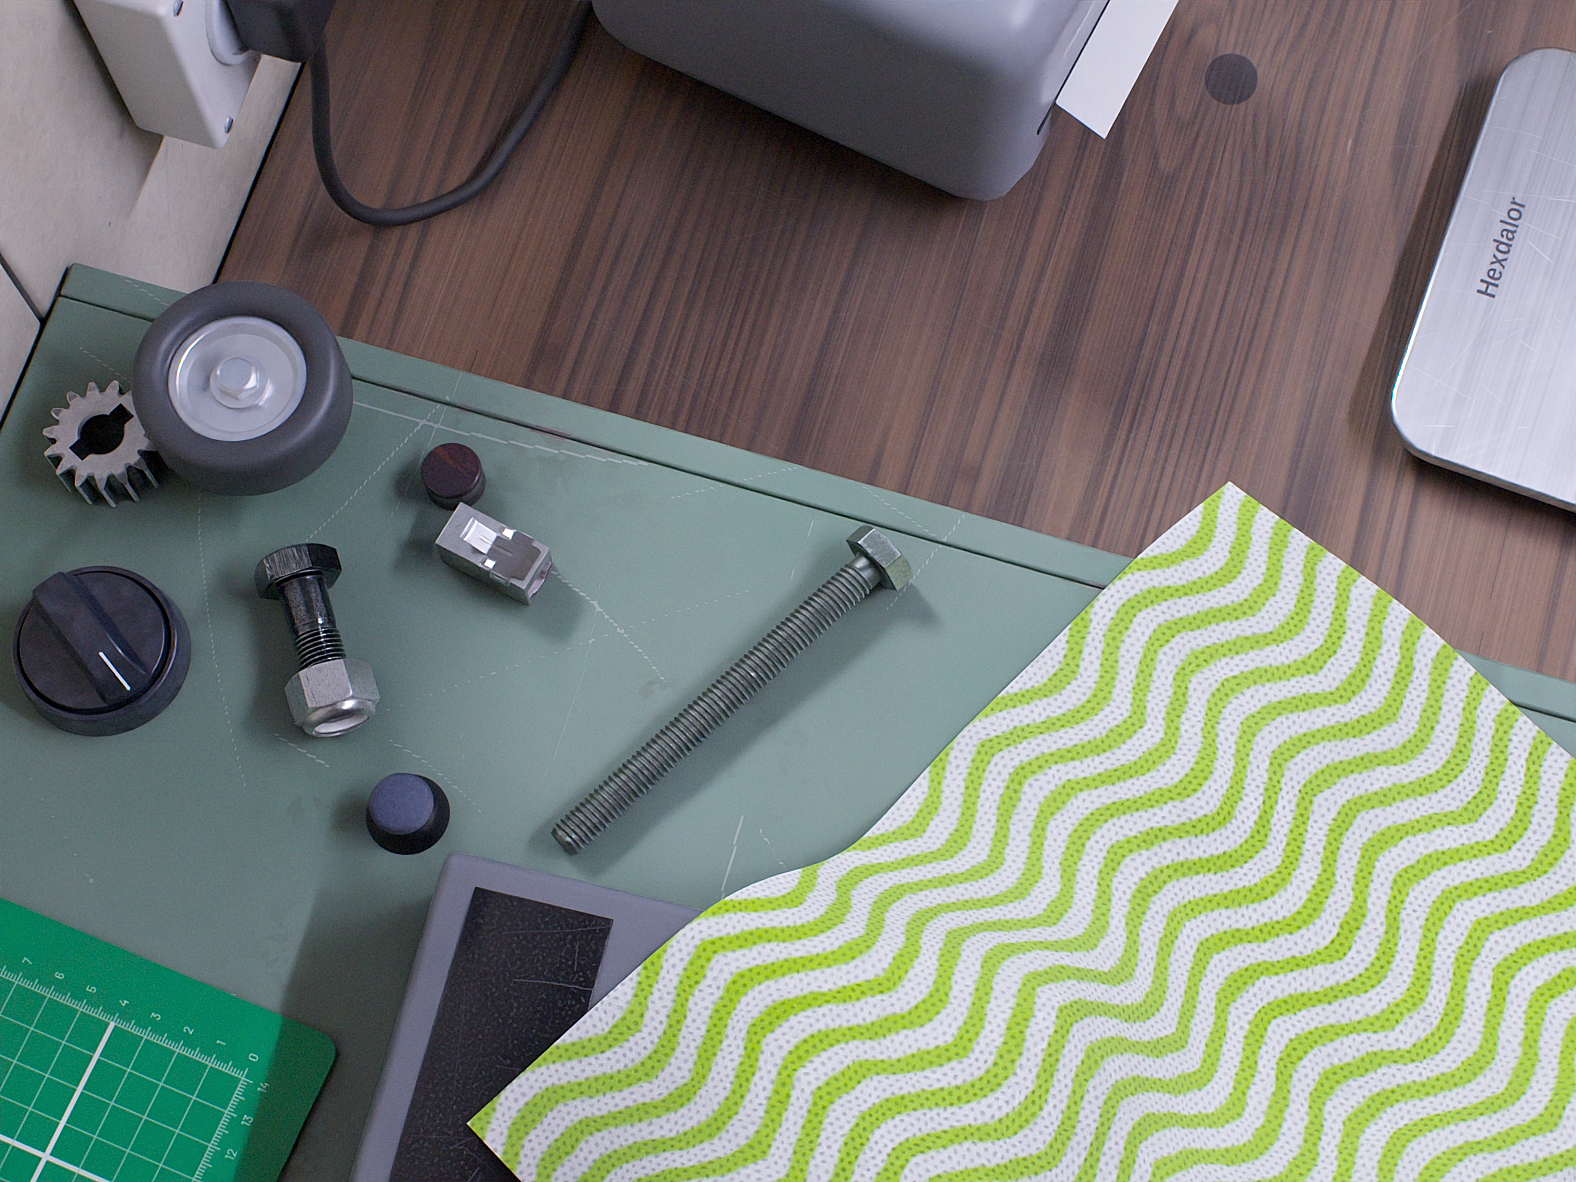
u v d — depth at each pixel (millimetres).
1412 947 753
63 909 755
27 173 771
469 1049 697
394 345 938
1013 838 756
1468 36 978
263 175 958
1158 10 925
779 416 931
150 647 763
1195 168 961
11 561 786
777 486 795
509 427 800
